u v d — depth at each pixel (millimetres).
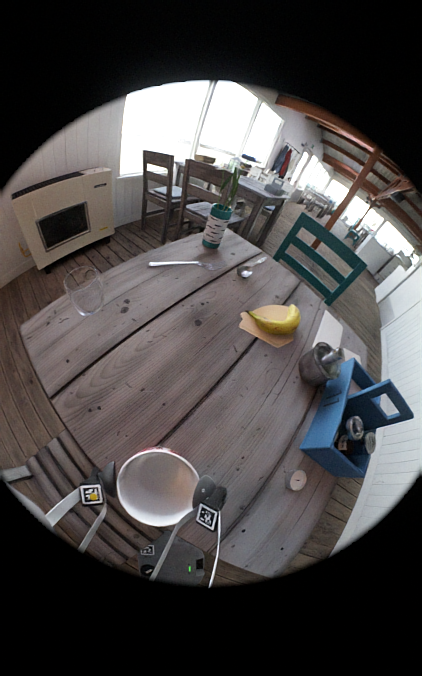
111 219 1308
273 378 332
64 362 242
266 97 1122
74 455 365
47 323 260
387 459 838
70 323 278
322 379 310
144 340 304
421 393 899
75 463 362
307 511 200
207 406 275
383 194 2697
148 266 399
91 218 1138
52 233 1054
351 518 677
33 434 613
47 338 249
